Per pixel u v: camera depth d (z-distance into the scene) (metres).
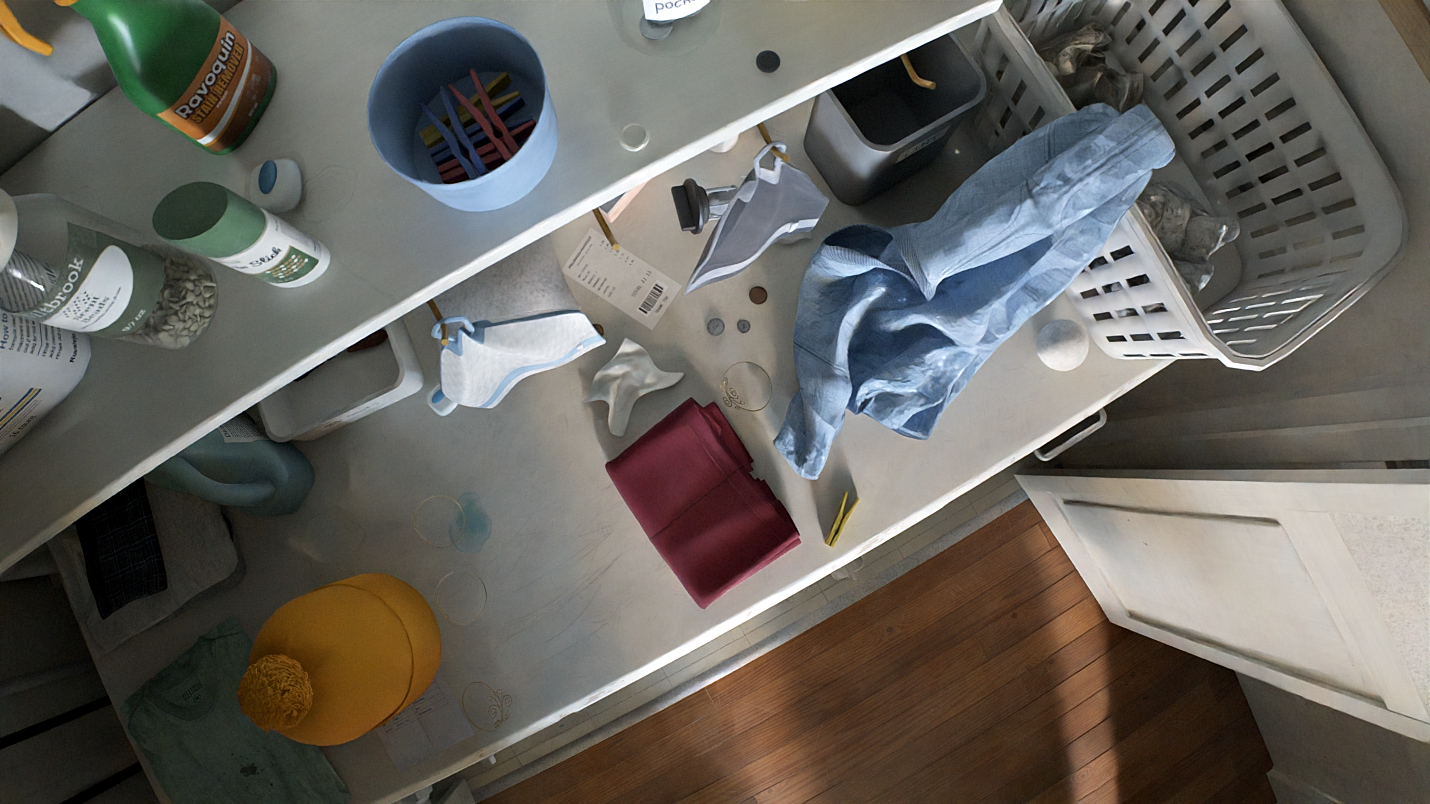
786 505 0.899
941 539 1.779
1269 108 0.777
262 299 0.446
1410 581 0.712
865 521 0.897
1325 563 0.846
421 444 0.905
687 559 0.873
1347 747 1.367
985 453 0.906
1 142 0.434
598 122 0.457
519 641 0.882
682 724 1.737
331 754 0.865
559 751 1.725
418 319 0.921
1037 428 0.909
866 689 1.746
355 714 0.699
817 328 0.874
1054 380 0.915
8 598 0.953
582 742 1.728
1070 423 0.915
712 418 0.894
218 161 0.455
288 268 0.414
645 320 0.920
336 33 0.464
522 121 0.442
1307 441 0.934
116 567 0.832
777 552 0.869
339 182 0.453
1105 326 0.869
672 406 0.911
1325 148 0.732
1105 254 0.777
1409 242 0.713
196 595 0.863
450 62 0.438
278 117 0.458
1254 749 1.723
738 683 1.747
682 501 0.884
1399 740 1.181
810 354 0.871
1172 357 0.783
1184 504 1.133
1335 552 0.816
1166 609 1.407
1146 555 1.358
